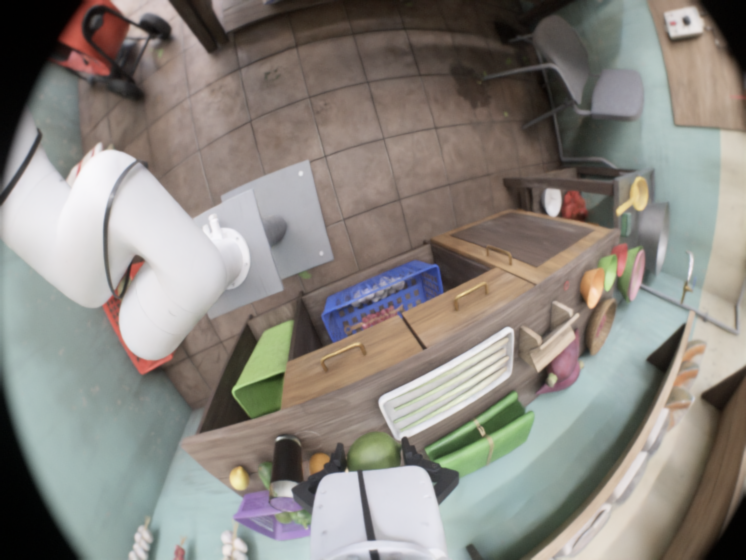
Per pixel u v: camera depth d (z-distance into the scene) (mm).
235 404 636
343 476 163
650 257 689
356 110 937
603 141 969
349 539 91
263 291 472
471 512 447
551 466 461
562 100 1118
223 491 589
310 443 428
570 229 755
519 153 1261
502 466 536
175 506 467
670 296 656
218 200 859
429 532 96
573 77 695
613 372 591
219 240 364
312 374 507
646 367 508
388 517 110
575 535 185
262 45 672
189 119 673
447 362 464
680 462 192
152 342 154
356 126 963
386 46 853
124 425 495
